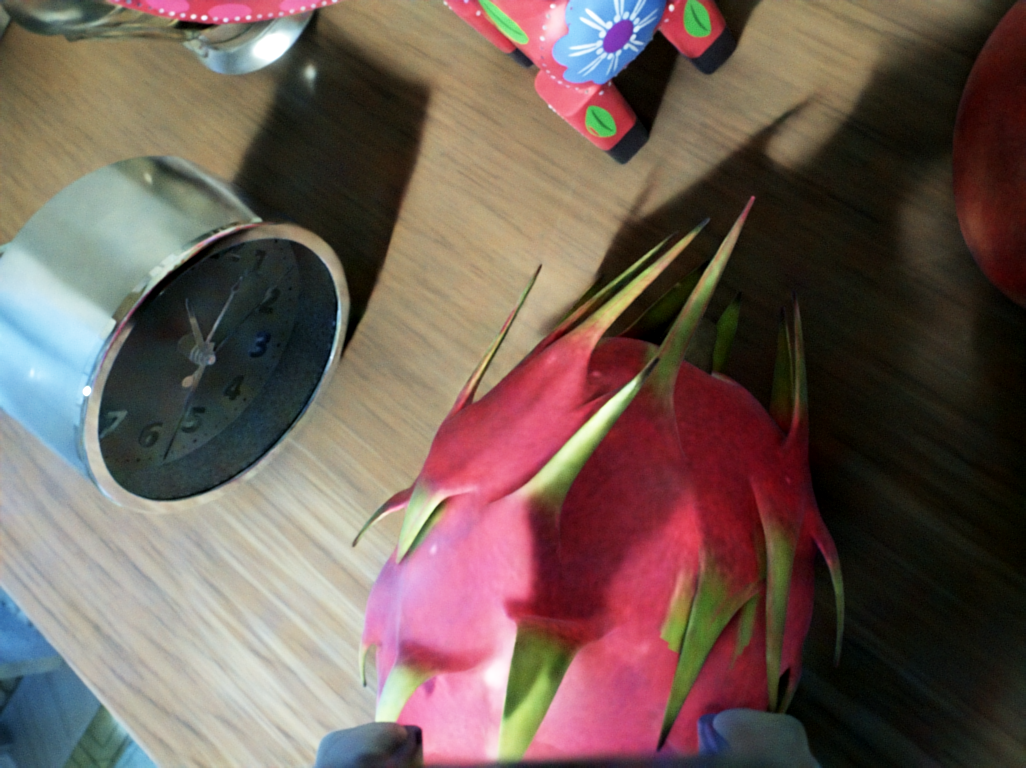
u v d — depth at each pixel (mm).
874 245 235
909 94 236
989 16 231
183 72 326
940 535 223
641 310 256
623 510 174
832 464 233
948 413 225
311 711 281
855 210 238
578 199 266
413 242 285
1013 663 214
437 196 283
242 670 291
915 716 221
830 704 228
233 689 292
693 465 178
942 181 231
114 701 309
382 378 284
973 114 185
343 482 285
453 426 197
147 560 310
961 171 190
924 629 222
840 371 235
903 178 234
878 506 228
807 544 192
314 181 301
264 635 290
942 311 228
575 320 209
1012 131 174
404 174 288
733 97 252
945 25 234
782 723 133
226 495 301
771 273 244
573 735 174
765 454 186
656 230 257
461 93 284
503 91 279
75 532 323
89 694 1346
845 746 225
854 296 235
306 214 301
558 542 172
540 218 270
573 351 191
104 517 319
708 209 252
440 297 279
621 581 171
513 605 173
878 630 225
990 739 214
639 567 172
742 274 247
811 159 243
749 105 251
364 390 286
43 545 327
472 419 195
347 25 302
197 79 324
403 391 281
